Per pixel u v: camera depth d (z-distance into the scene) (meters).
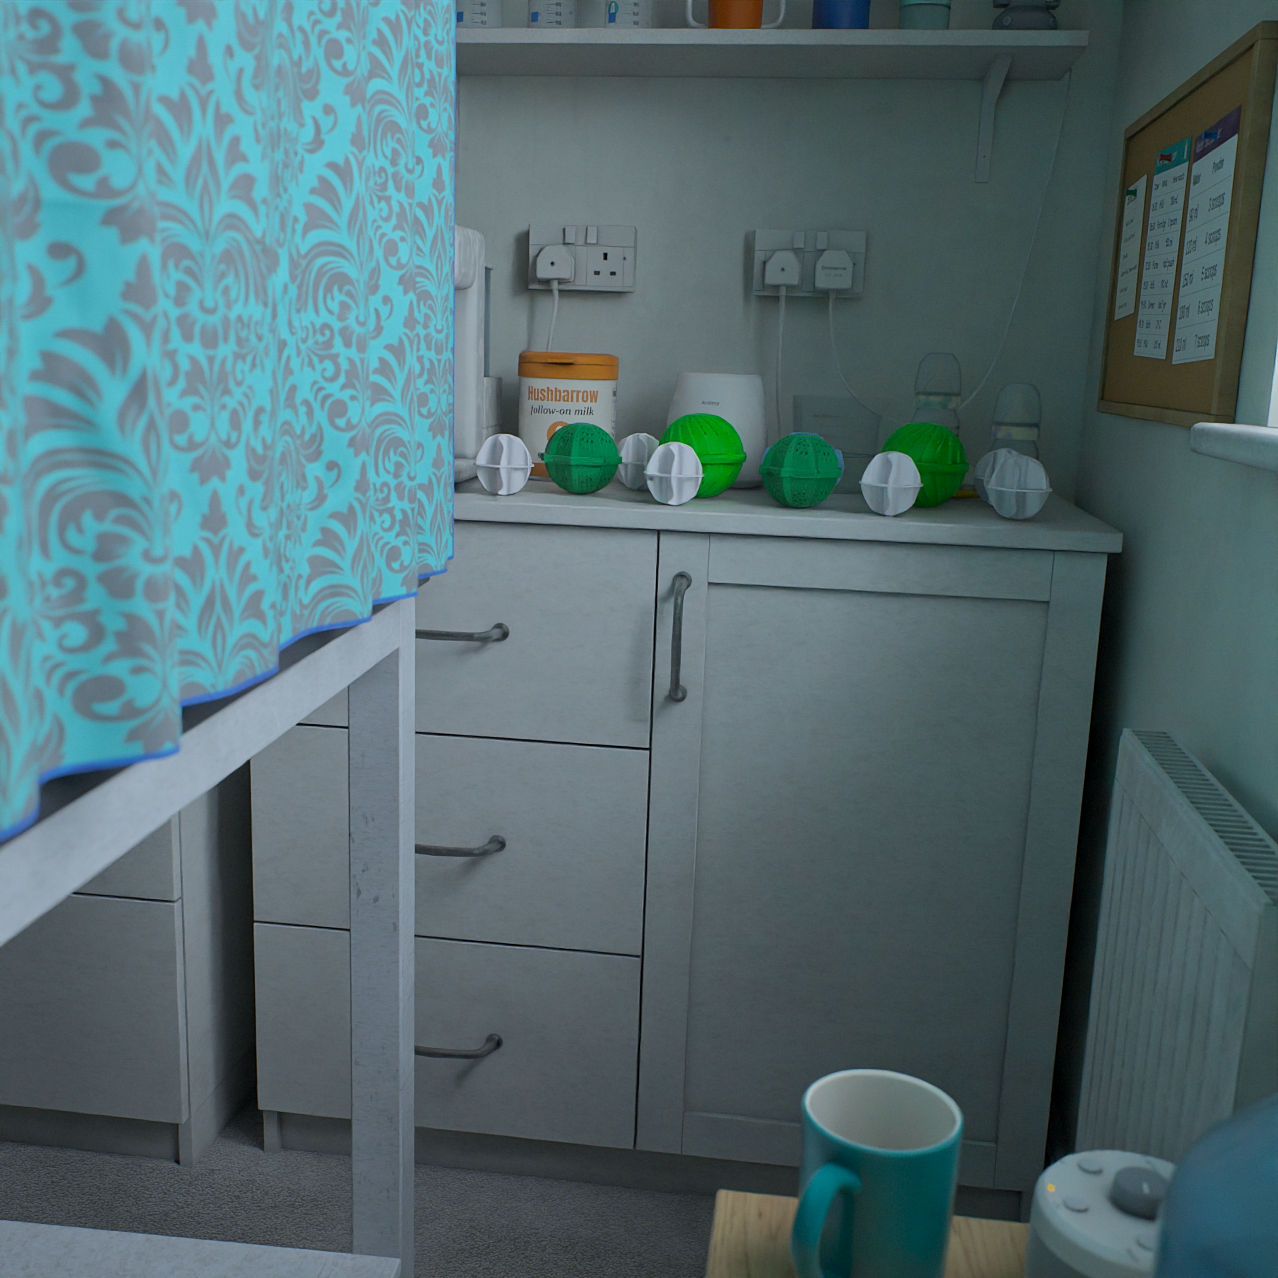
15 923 0.540
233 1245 1.213
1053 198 1.819
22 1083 1.711
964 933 1.567
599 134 1.882
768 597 1.522
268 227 0.673
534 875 1.617
